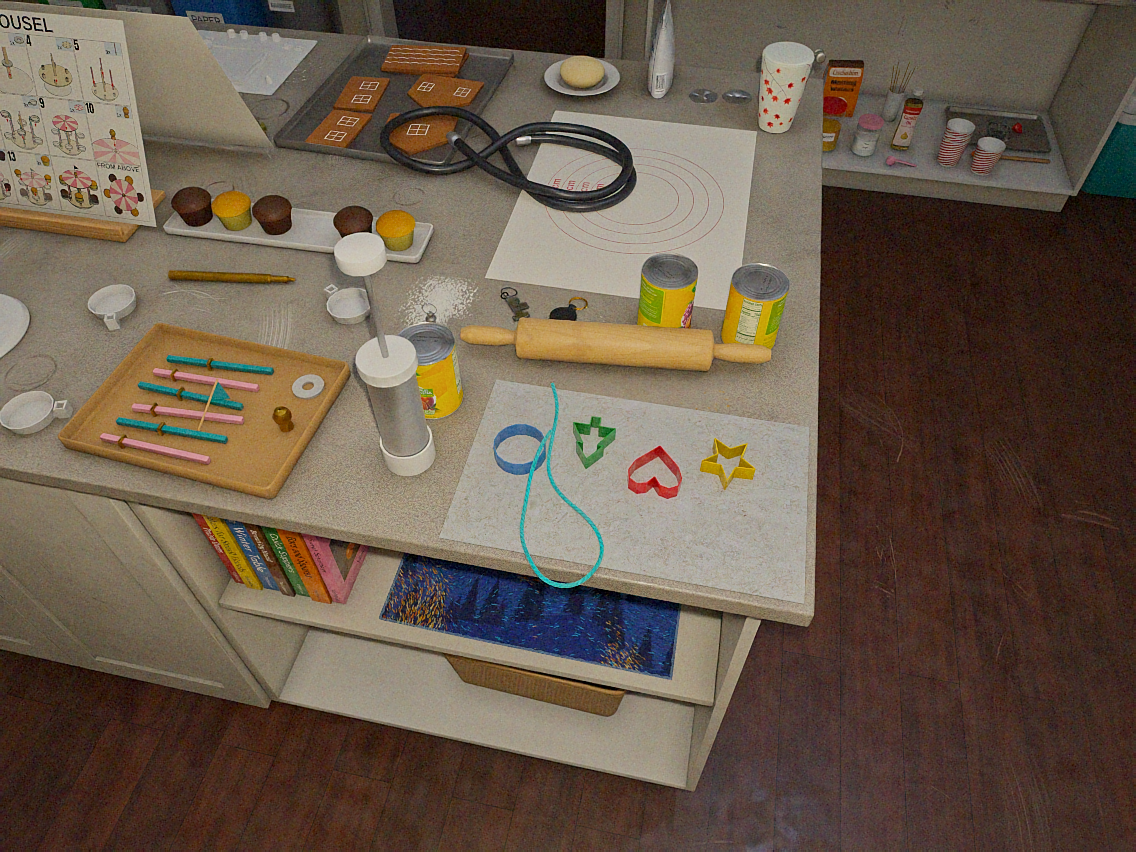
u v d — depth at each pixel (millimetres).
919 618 1879
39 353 1149
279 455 1023
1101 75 2667
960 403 2298
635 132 1504
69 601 1442
